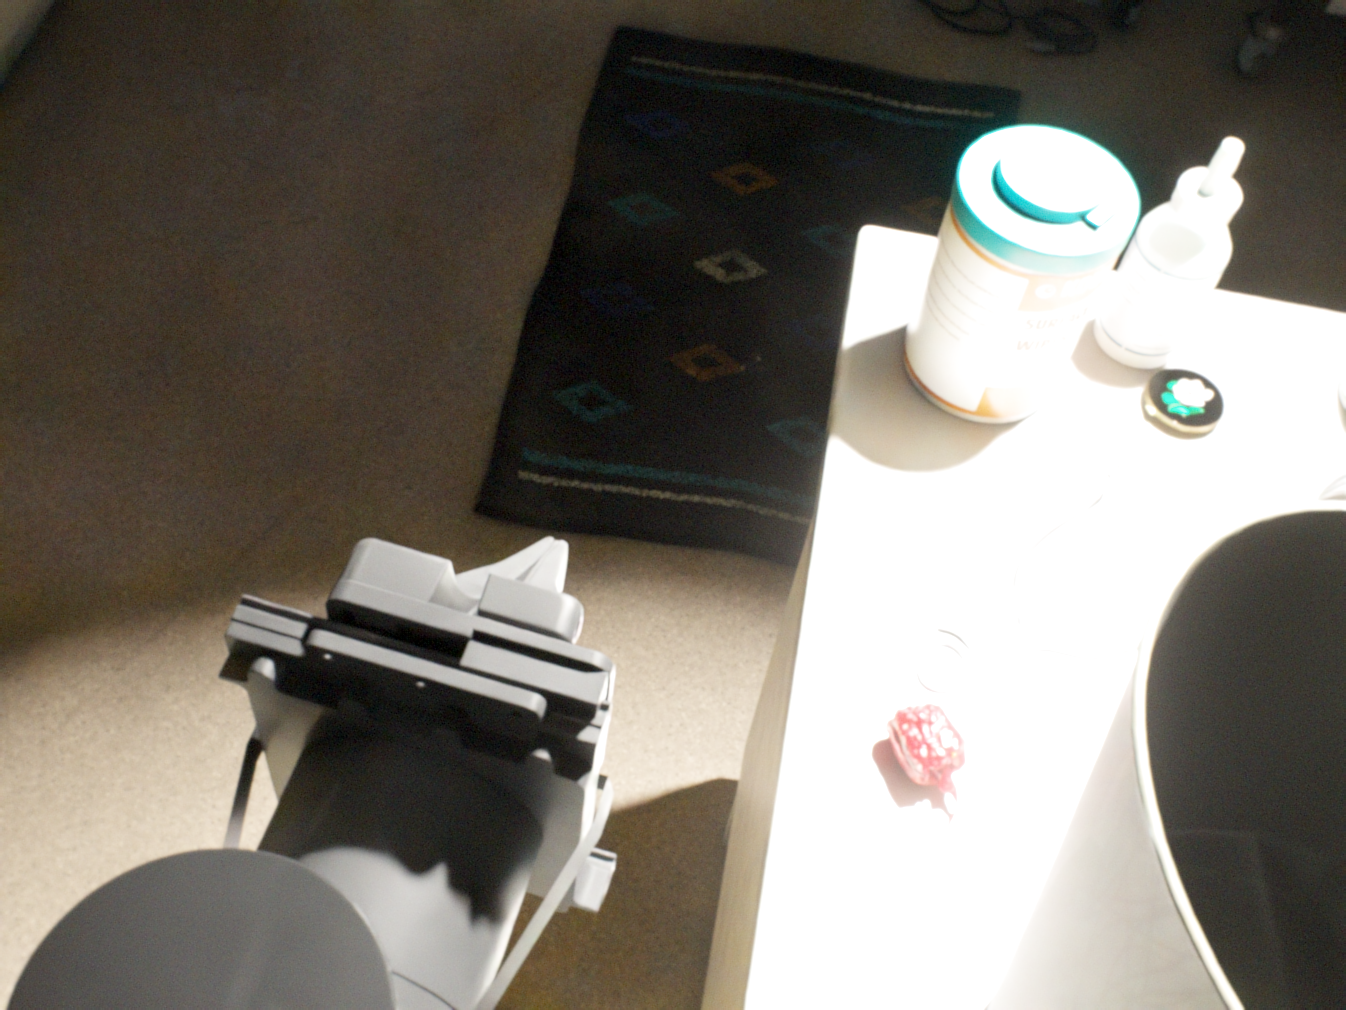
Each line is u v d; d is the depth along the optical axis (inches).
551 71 90.34
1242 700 25.64
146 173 83.02
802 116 89.83
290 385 75.98
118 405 74.41
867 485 36.50
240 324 77.83
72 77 86.59
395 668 12.55
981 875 31.31
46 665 66.50
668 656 69.41
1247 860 27.98
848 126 89.69
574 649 12.77
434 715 13.00
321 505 72.26
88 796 63.41
